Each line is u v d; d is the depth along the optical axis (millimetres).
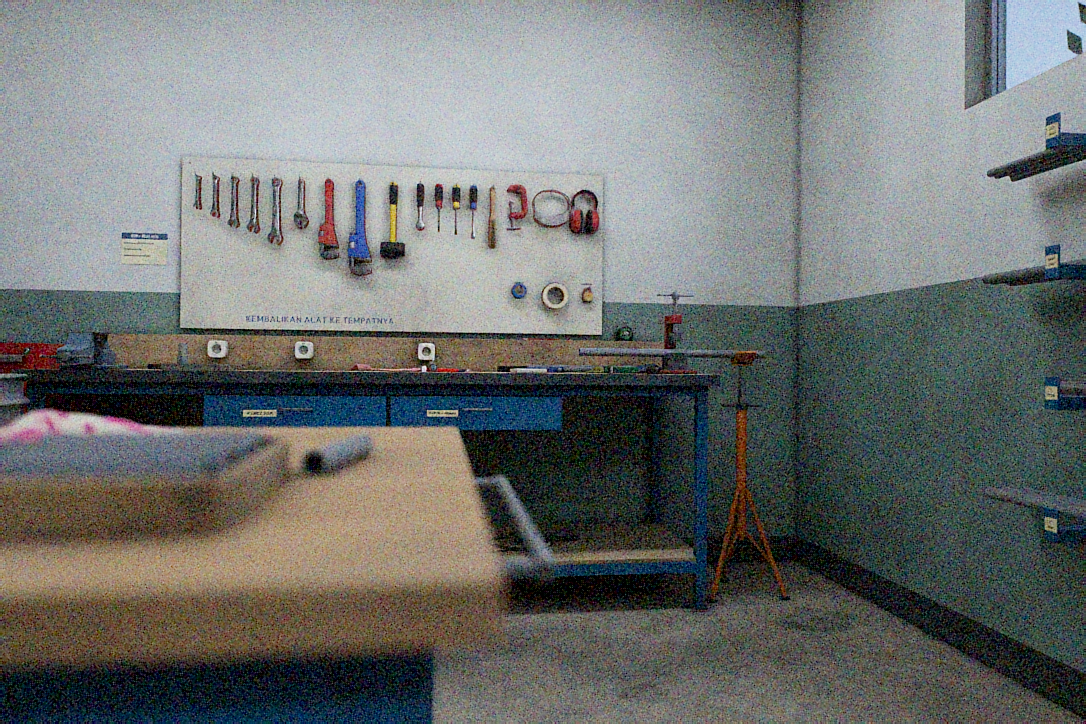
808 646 2492
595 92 3475
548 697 2090
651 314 3505
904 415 2775
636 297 3495
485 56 3404
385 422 2654
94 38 3169
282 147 3274
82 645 297
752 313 3575
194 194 3202
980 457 2384
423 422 2673
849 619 2764
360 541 382
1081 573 2006
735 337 3562
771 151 3595
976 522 2399
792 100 3612
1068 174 2062
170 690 318
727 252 3560
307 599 309
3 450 486
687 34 3540
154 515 386
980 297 2392
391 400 2658
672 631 2620
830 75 3332
